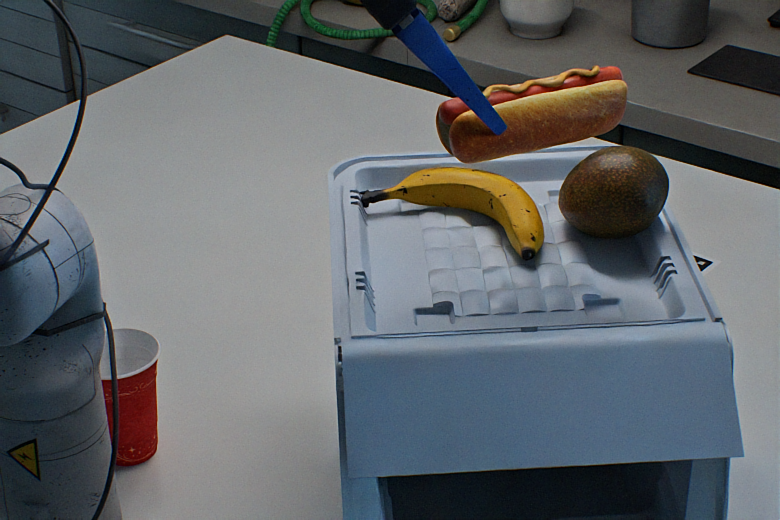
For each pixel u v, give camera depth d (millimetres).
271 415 1395
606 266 1154
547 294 1114
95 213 1763
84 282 1079
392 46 2195
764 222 1700
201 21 2498
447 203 1233
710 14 2240
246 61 2170
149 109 2027
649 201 1131
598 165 1143
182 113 2012
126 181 1835
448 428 995
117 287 1610
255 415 1395
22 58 2845
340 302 1096
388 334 1042
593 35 2178
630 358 1015
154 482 1311
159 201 1786
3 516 1146
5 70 2899
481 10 2232
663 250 1135
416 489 1288
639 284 1129
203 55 2195
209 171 1854
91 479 1128
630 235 1157
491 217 1212
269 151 1900
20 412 1075
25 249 1010
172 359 1483
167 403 1416
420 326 1085
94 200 1793
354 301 1081
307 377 1449
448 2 2221
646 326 1032
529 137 1050
